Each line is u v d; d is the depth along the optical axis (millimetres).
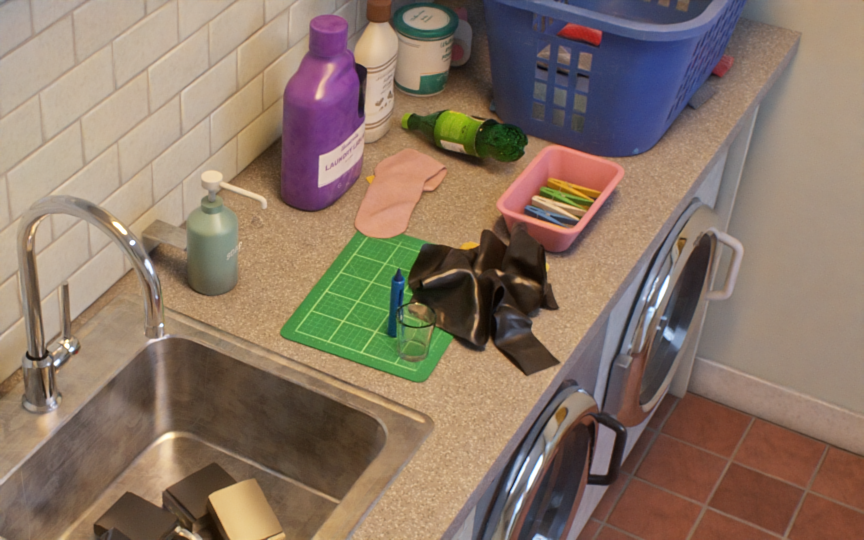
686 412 3303
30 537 1970
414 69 2563
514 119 2496
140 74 2050
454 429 1952
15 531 1936
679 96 2449
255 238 2278
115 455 2097
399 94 2604
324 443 2047
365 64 2388
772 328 3165
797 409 3223
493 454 1917
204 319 2128
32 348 1922
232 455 2154
